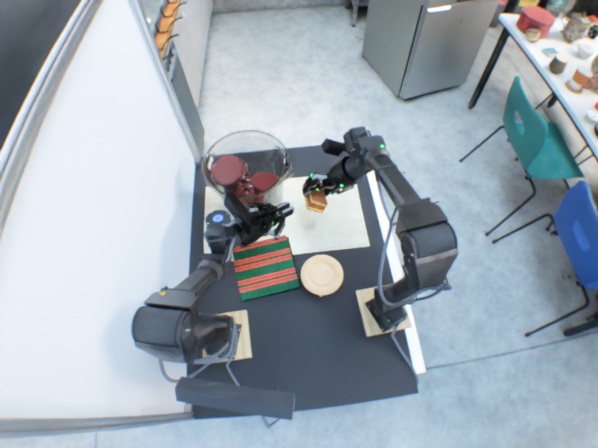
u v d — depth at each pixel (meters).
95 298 0.487
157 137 0.833
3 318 0.300
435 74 2.289
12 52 0.509
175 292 0.554
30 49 0.557
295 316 0.917
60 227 0.422
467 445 1.345
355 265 0.990
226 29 2.969
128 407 0.525
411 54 2.102
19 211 0.345
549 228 1.856
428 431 1.387
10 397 0.286
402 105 2.418
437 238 0.537
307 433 1.401
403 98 2.387
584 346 1.532
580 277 1.223
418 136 2.263
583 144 2.238
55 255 0.404
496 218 1.934
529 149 1.423
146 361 0.627
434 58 2.150
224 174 0.941
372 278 0.969
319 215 1.075
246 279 0.970
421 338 1.603
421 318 1.653
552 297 1.677
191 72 2.158
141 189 0.710
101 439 1.365
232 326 0.788
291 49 2.780
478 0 1.839
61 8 0.652
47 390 0.344
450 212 1.960
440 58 2.169
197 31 2.369
